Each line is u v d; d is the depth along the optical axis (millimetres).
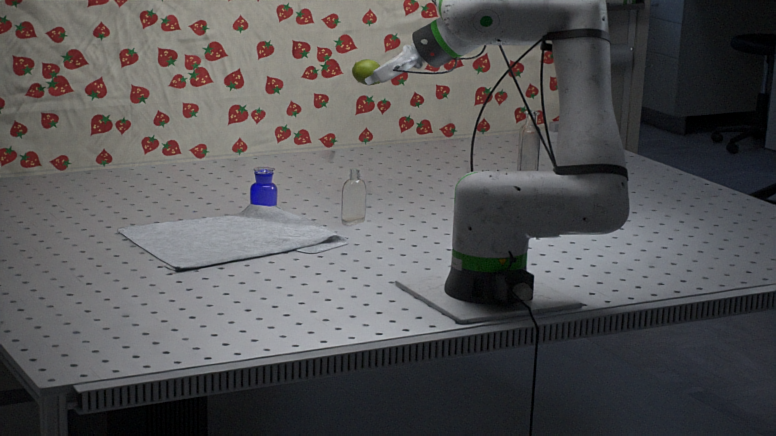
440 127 4318
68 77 3831
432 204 3717
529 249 3403
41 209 3588
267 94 4069
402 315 2986
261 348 2804
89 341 2814
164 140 3985
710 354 5041
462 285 3041
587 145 3039
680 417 4009
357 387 4137
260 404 4013
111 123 3912
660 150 7615
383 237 3457
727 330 5256
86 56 3835
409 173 3981
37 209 3588
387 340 2867
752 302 3185
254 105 4063
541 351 4422
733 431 3935
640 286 3187
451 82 4291
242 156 4091
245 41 4000
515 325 2960
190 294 3066
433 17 4209
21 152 3836
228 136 4057
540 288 3125
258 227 3495
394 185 3868
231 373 2717
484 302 3025
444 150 4218
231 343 2823
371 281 3171
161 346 2799
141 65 3901
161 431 3536
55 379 2642
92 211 3584
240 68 4016
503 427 3919
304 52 4078
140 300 3026
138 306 2993
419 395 4098
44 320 2908
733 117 8355
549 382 4207
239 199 3712
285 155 4120
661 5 7848
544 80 4417
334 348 2821
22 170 3851
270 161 4056
